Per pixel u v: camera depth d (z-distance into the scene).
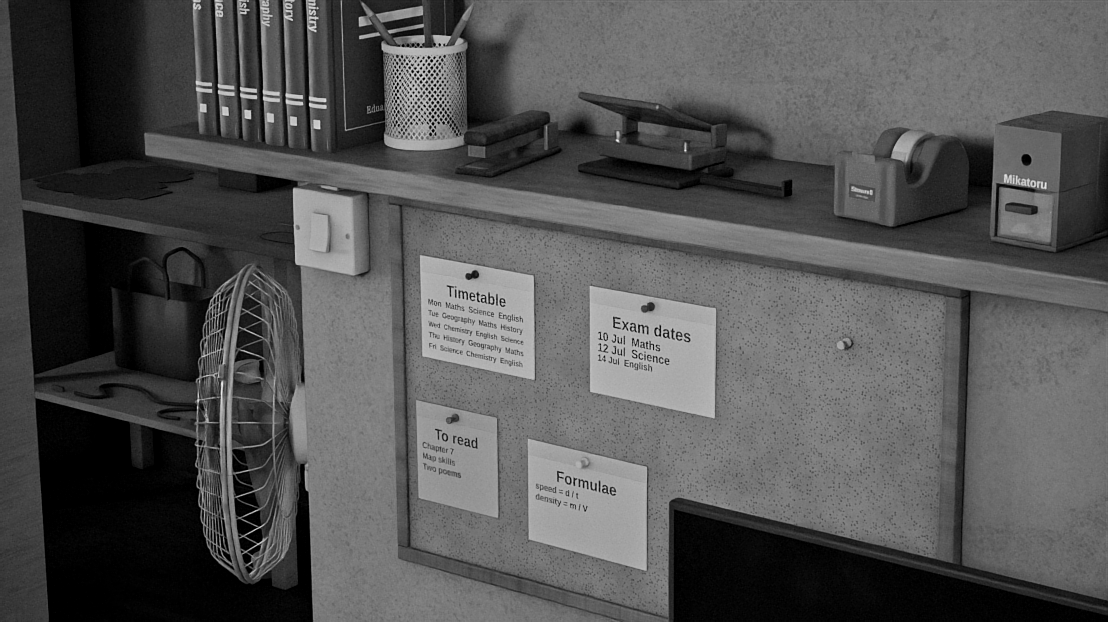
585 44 2.376
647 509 2.435
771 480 2.335
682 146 2.182
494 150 2.214
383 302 2.613
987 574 2.011
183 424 5.245
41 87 5.716
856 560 2.078
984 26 2.111
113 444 6.003
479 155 2.203
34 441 4.043
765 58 2.253
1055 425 2.153
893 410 2.234
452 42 2.305
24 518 4.052
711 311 2.333
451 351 2.548
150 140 2.414
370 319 2.630
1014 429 2.178
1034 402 2.160
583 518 2.487
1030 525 2.190
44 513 5.599
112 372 5.631
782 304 2.283
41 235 5.785
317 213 2.601
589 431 2.459
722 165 2.184
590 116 2.391
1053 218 1.897
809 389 2.285
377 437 2.662
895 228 1.988
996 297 2.161
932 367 2.199
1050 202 1.897
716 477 2.374
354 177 2.258
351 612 2.745
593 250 2.406
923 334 2.198
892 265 1.926
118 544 5.398
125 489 5.752
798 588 2.122
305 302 2.685
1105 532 2.146
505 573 2.569
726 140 2.182
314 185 2.630
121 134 5.764
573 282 2.430
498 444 2.538
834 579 2.097
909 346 2.209
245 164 2.341
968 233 1.969
